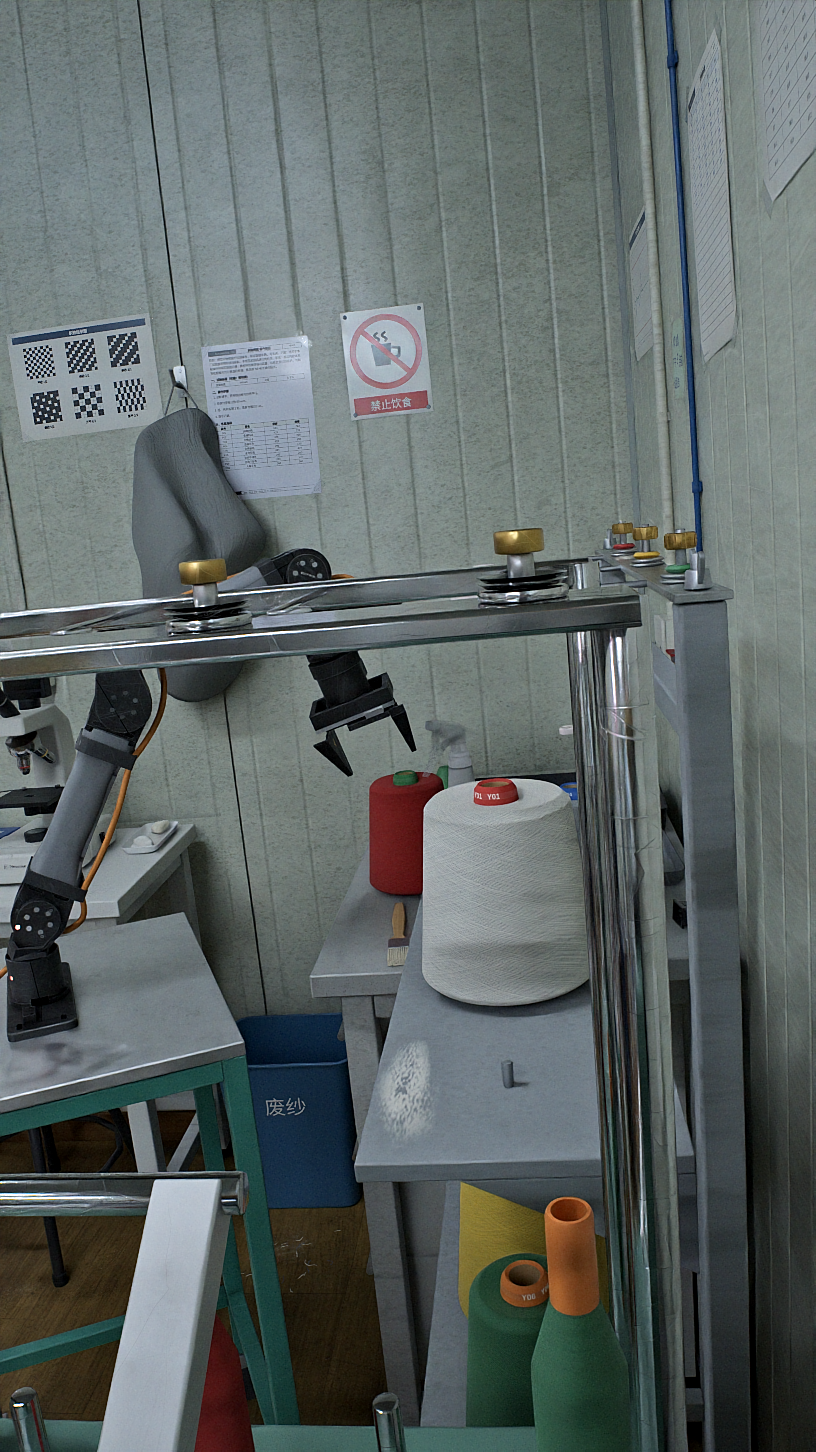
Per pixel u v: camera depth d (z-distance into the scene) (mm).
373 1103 727
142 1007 1222
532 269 1978
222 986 2340
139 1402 204
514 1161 648
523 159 1941
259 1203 1151
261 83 1960
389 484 2086
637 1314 321
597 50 1890
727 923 577
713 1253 618
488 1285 769
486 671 2140
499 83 1919
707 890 575
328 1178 2103
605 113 1910
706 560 1344
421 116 1944
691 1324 1403
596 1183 645
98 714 1181
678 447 1497
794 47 763
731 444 1130
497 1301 753
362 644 270
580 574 453
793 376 861
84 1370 1747
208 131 1987
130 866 1972
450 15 1903
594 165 1931
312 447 2086
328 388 2061
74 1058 1113
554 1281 433
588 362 2001
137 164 2013
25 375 2115
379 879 1524
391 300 2016
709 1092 598
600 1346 432
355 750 2201
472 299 2000
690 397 1316
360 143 1964
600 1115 507
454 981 843
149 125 1996
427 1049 794
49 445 2140
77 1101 1069
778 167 841
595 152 1926
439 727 1390
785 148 816
